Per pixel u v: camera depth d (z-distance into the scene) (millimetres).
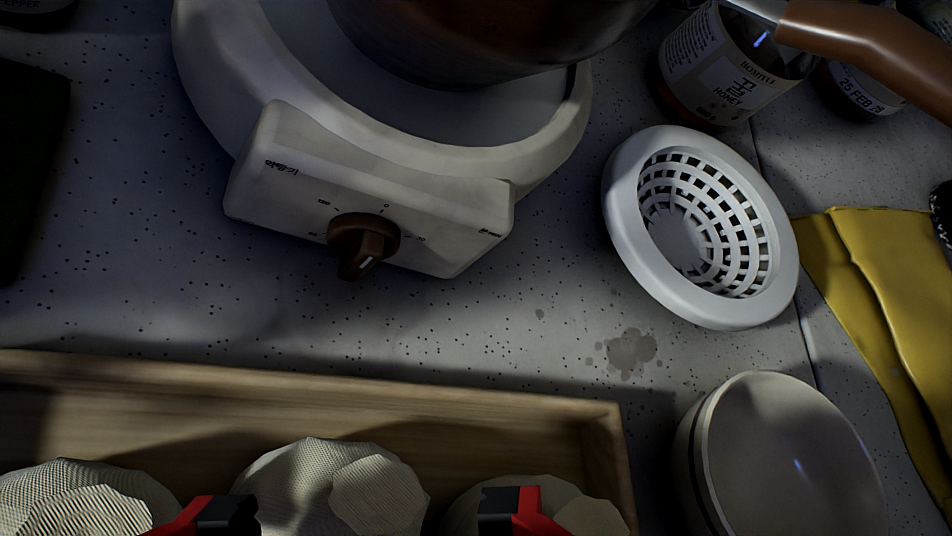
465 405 364
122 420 313
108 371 296
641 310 473
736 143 586
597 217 489
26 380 296
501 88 391
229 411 333
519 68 323
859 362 544
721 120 549
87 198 350
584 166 502
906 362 554
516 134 383
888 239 592
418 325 398
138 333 336
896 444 525
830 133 648
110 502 239
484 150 361
